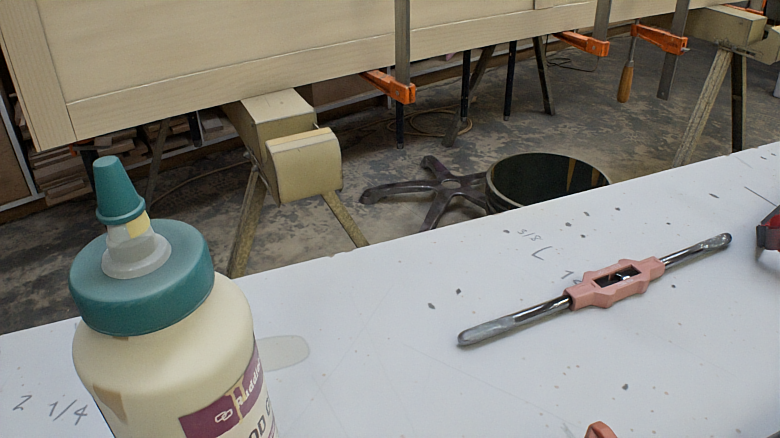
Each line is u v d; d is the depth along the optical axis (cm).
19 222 185.7
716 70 143.0
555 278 43.0
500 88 282.6
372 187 191.2
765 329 37.4
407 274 43.9
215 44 79.6
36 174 174.1
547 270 43.9
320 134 76.0
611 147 224.9
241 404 20.8
